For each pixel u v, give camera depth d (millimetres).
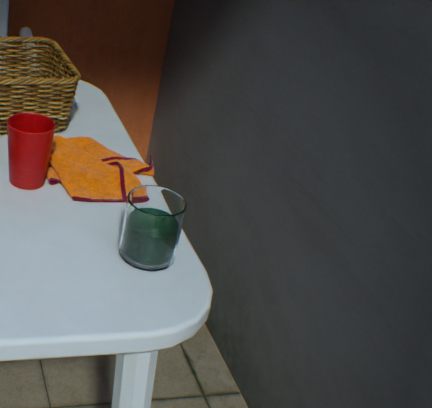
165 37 2243
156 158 2380
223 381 1833
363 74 1275
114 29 2194
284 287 1572
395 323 1209
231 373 1853
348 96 1321
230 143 1820
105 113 1368
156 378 1815
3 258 942
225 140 1849
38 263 941
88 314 866
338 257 1367
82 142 1196
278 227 1591
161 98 2316
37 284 903
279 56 1565
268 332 1650
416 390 1162
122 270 949
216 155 1906
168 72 2246
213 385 1817
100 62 2248
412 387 1172
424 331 1140
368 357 1285
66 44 2191
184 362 1876
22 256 950
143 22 2200
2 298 873
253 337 1725
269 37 1606
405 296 1182
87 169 1129
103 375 1803
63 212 1053
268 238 1637
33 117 1093
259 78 1658
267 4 1611
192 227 2087
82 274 932
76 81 1209
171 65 2218
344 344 1356
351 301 1330
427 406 1138
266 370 1665
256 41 1667
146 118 2399
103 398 1738
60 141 1170
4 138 1232
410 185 1163
